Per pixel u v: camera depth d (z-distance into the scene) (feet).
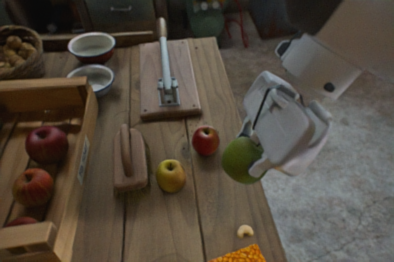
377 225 4.725
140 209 1.986
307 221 4.764
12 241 1.531
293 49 1.428
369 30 0.960
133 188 1.931
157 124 2.509
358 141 5.821
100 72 2.854
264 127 1.521
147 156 2.212
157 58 3.044
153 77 2.835
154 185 2.106
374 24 0.945
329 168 5.419
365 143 5.785
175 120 2.536
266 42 8.251
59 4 8.740
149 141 2.384
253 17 8.910
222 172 2.164
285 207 4.924
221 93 2.757
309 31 1.036
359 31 0.968
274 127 1.447
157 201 2.021
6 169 2.213
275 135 1.413
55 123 2.511
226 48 8.131
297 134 1.282
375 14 0.927
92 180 2.151
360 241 4.564
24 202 1.901
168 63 2.724
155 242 1.837
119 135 2.189
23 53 2.875
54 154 2.129
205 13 7.298
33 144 2.083
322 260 4.385
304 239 4.579
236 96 6.803
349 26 0.963
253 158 1.574
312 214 4.840
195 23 7.439
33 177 1.926
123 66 3.078
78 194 1.959
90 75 2.868
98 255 1.801
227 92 2.764
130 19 6.972
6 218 1.966
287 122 1.391
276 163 1.324
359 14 0.928
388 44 0.983
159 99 2.595
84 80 2.380
